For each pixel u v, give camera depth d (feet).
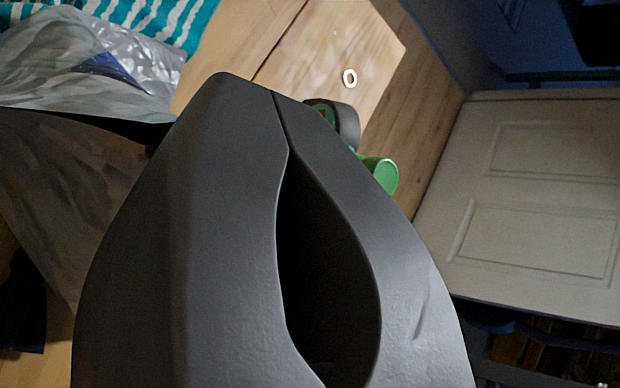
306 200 0.334
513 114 6.110
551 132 5.556
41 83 0.615
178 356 0.188
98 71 0.704
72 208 0.670
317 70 1.821
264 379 0.206
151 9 1.296
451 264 5.471
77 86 0.607
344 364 0.276
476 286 5.094
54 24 0.834
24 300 1.075
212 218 0.241
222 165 0.274
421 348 0.281
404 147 6.043
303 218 0.338
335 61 1.878
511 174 5.644
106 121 1.017
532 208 5.193
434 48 6.359
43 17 0.851
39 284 1.111
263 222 0.263
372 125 5.635
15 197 0.835
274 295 0.237
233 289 0.223
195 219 0.234
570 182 5.007
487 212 5.559
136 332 0.234
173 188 0.245
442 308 0.317
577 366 8.645
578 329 11.881
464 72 6.892
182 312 0.200
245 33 1.599
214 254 0.228
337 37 1.877
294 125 0.366
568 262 4.526
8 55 0.732
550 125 5.637
